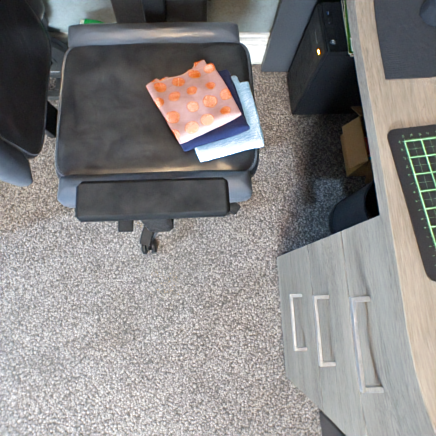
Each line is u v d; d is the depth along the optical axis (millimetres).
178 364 1069
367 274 519
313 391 774
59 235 1150
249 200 1208
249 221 1190
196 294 1122
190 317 1104
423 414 393
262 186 1223
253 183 1224
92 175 705
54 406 1025
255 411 1045
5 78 556
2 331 1070
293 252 915
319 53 975
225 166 722
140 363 1065
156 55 778
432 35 505
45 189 1187
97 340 1075
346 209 1066
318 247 727
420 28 507
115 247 1148
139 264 1138
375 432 512
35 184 1189
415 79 491
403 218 439
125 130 729
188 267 1142
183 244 1160
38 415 1019
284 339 1032
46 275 1117
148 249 1097
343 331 609
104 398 1036
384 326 472
